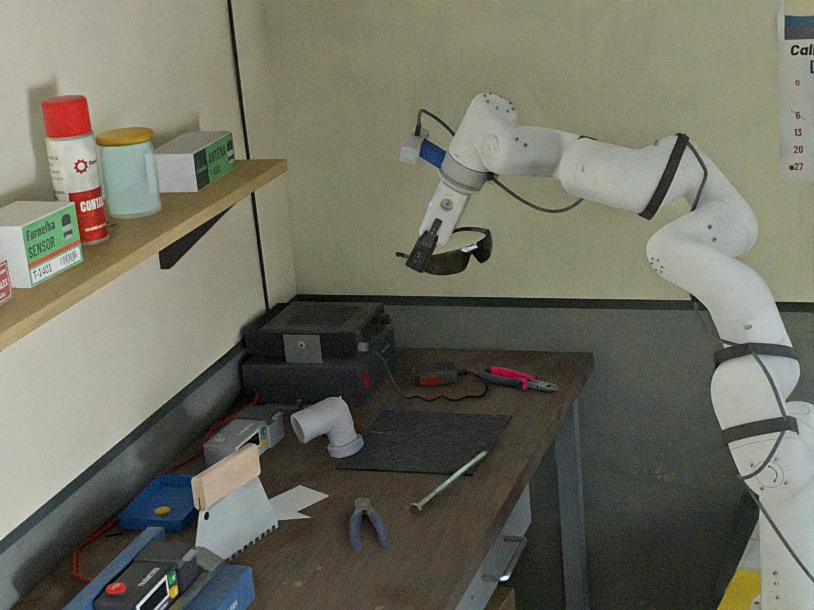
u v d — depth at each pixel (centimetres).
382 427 270.2
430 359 302.4
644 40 279.5
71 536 234.9
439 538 228.7
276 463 260.1
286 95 303.5
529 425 266.8
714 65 277.2
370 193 304.6
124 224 225.2
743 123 278.9
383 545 226.6
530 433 263.4
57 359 230.5
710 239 211.8
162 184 242.3
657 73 280.7
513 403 277.0
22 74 220.5
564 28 283.1
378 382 290.7
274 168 254.2
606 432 305.4
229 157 252.9
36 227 198.1
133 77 250.9
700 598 310.6
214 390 280.8
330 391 281.8
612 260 294.1
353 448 258.0
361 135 301.4
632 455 305.3
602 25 280.9
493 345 306.8
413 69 294.1
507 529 247.2
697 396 297.5
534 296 301.1
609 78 283.5
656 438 302.7
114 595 197.7
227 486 223.1
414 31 291.7
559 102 287.7
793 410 212.1
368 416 276.8
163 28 260.3
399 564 222.0
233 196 239.5
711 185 218.5
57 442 230.8
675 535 307.9
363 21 294.1
